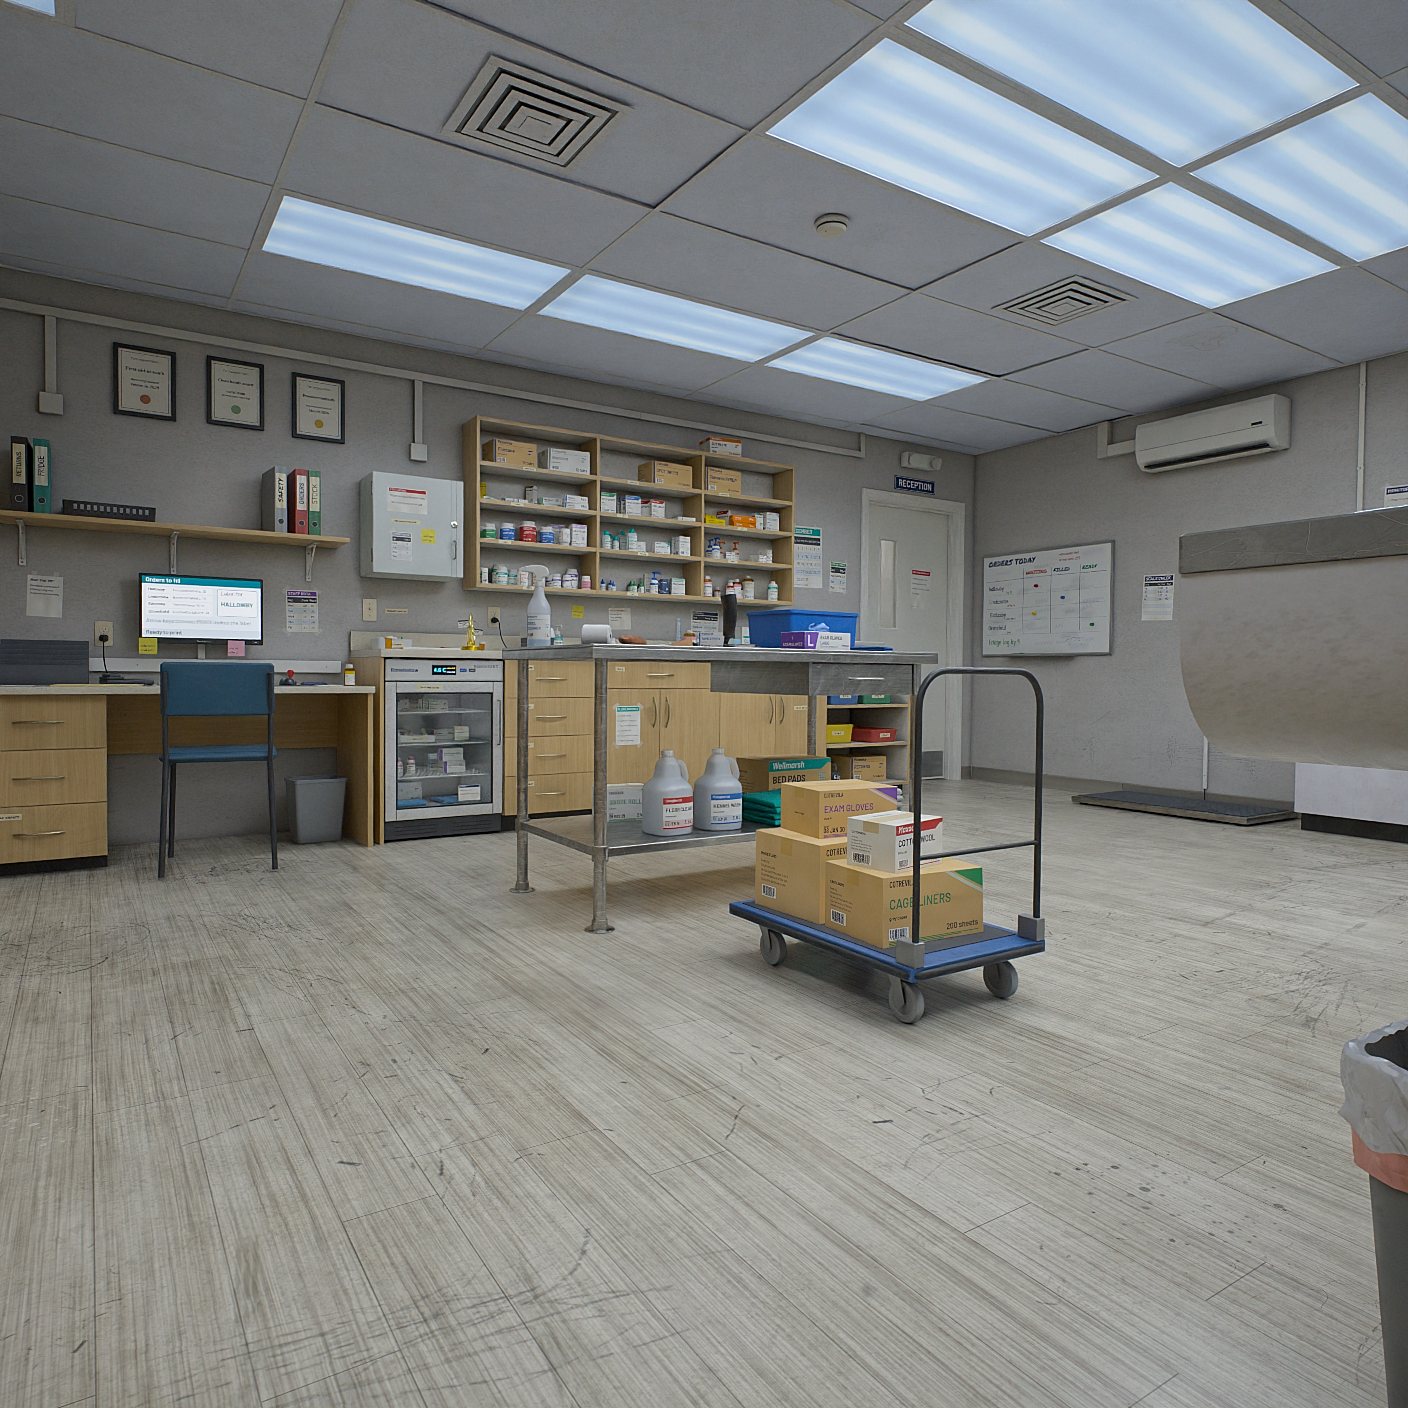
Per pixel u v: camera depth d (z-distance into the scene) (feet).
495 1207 4.695
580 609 18.378
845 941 7.601
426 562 15.829
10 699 11.887
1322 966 8.733
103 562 14.123
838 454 21.820
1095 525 21.418
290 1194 4.796
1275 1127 5.596
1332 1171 5.101
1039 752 7.643
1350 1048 2.533
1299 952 9.173
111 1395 3.460
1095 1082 6.197
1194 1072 6.366
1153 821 17.436
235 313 14.993
